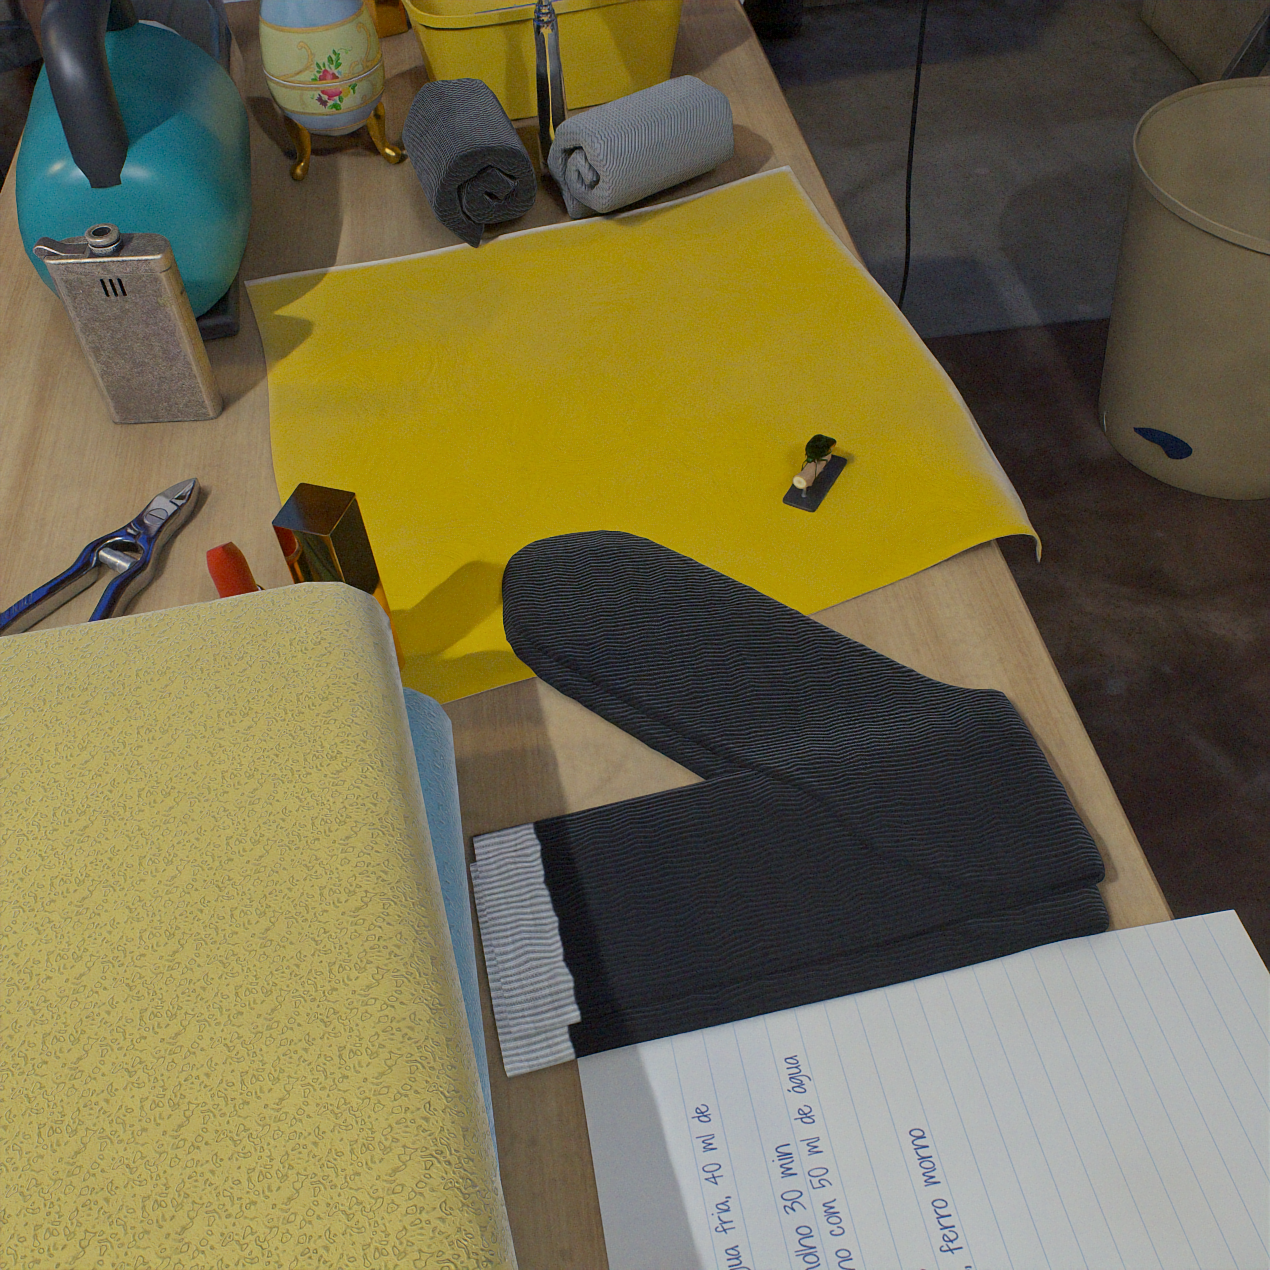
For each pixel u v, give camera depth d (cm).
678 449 55.8
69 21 52.3
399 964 30.5
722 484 54.2
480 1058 35.0
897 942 39.6
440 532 52.8
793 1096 36.8
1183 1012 38.1
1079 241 213.1
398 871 32.5
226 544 40.2
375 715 36.0
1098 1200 34.7
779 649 47.3
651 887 40.8
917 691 45.8
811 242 66.2
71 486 55.5
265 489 55.0
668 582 49.6
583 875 41.2
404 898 32.0
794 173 71.1
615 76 75.7
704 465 55.0
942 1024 38.1
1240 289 146.3
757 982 38.8
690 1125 36.3
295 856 32.4
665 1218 34.7
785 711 45.4
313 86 67.4
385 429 57.3
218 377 60.3
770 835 41.8
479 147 63.2
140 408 57.5
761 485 54.1
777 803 42.5
